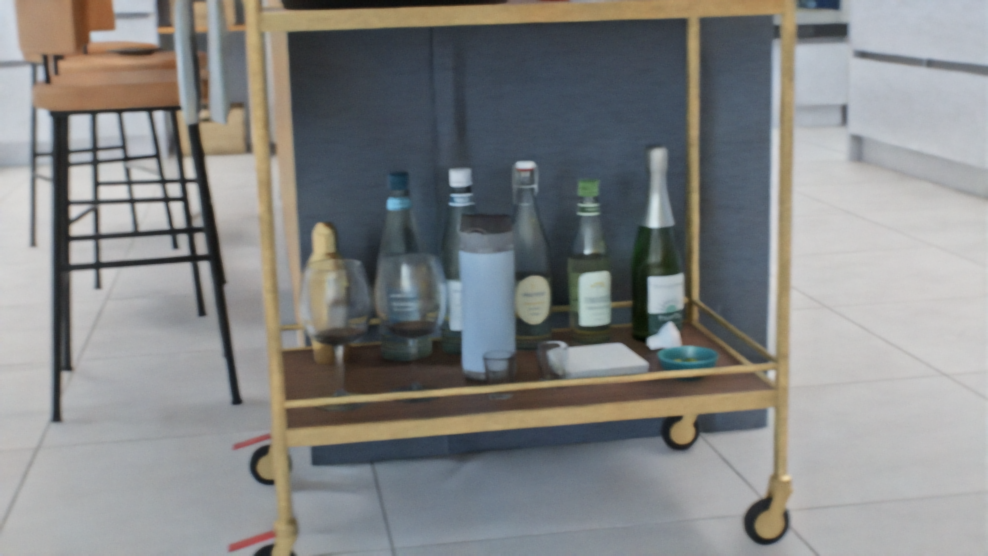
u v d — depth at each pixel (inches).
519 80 91.00
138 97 101.70
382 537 81.94
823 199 194.05
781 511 78.50
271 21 68.54
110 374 117.69
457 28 89.61
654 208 86.97
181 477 92.80
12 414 107.50
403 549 80.14
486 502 86.88
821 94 275.82
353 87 89.26
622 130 92.87
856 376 110.95
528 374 82.23
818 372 112.34
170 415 106.11
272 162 249.88
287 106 98.29
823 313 131.14
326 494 89.00
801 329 125.65
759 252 96.33
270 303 71.30
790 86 73.59
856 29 223.73
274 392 72.32
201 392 111.80
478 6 70.12
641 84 92.44
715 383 79.39
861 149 230.07
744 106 93.96
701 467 91.84
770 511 78.39
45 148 255.93
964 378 109.59
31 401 110.72
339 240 91.16
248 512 86.38
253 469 90.13
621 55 91.80
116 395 111.66
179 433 101.83
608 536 81.13
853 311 131.56
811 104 275.90
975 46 186.97
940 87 197.30
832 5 276.16
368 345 89.71
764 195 95.52
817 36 272.26
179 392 111.97
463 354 81.21
